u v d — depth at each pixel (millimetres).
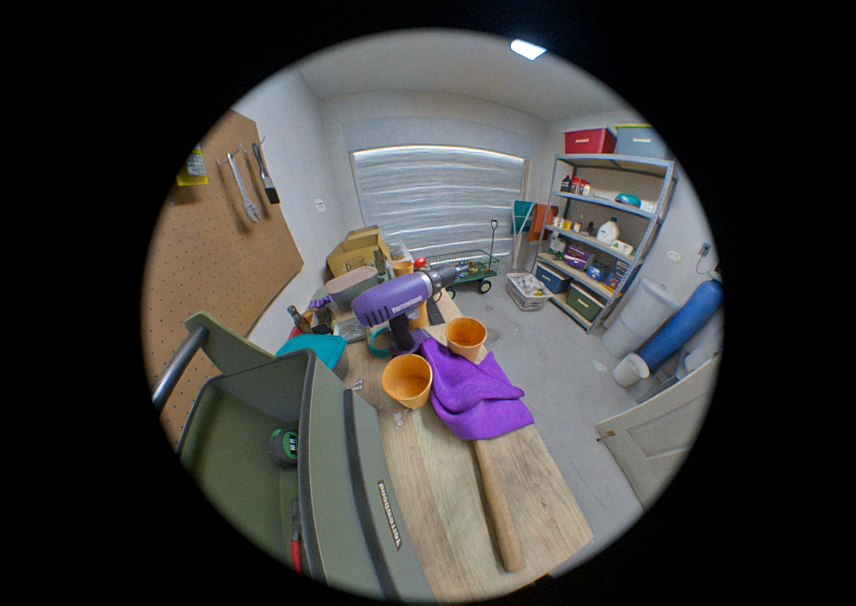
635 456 368
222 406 119
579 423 767
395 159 1285
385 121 891
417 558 81
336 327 457
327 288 474
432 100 818
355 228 1535
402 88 676
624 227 902
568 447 674
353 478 109
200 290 140
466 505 150
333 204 1123
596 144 604
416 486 177
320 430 110
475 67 423
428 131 1048
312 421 105
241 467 97
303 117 448
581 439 683
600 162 745
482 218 2013
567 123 828
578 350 1234
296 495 135
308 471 69
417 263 745
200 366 122
